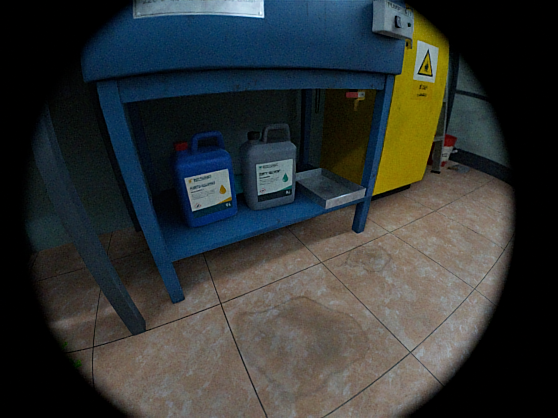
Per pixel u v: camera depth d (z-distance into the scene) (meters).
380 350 0.532
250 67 0.465
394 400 0.421
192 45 0.386
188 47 0.385
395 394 0.433
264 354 0.544
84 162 0.855
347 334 0.580
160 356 0.535
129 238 0.991
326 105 1.238
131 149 0.440
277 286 0.737
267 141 0.746
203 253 0.892
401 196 1.271
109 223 1.018
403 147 1.048
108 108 0.387
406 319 0.602
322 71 0.557
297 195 0.903
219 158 0.660
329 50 0.509
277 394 0.460
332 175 1.009
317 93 1.200
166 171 1.037
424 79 0.903
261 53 0.448
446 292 0.668
